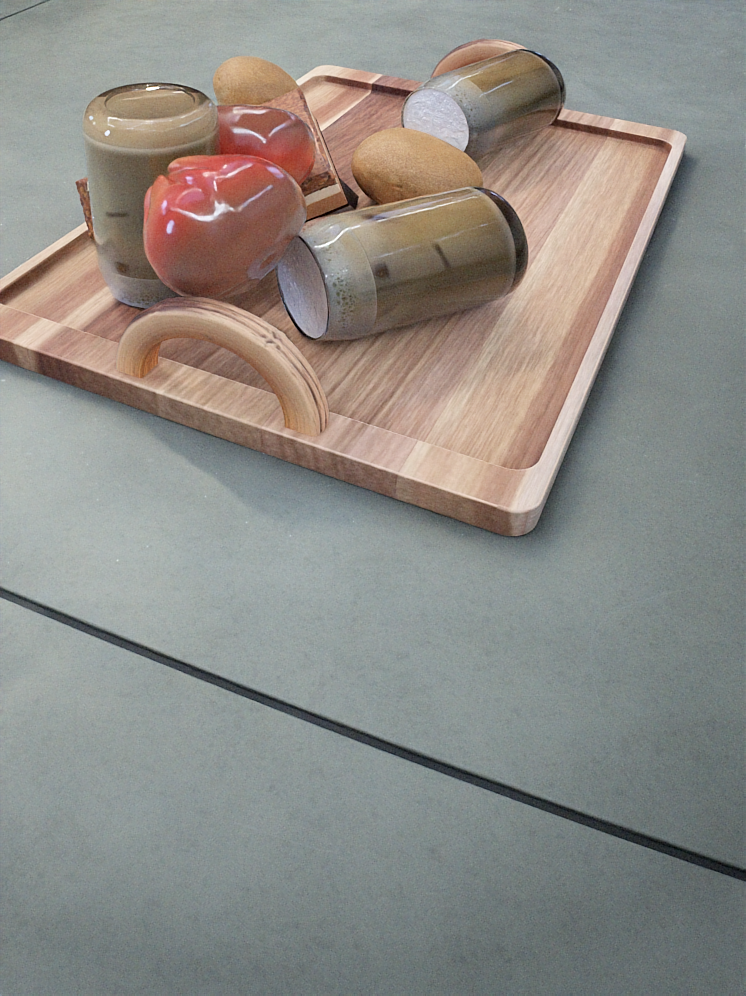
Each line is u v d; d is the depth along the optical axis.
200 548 0.433
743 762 0.346
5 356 0.545
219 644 0.389
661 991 0.278
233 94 0.738
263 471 0.477
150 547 0.433
